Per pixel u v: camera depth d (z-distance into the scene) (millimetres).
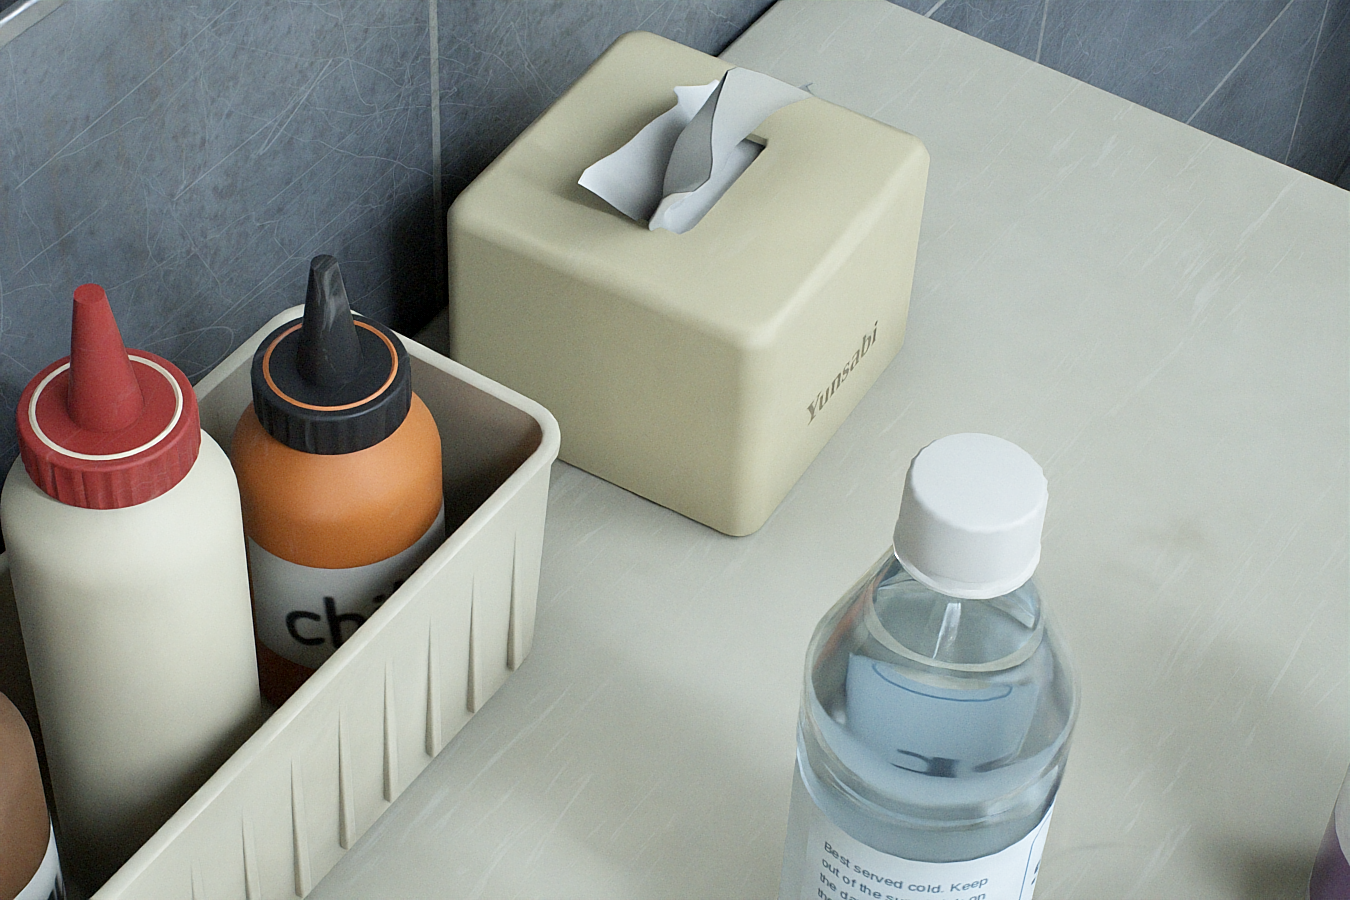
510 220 843
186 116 772
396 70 860
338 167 855
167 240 791
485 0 888
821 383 871
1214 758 821
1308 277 972
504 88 925
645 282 827
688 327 821
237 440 754
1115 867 792
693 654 841
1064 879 788
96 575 655
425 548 769
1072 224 987
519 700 826
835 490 891
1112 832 800
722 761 813
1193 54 1646
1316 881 757
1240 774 817
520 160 863
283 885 749
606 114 881
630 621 849
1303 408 926
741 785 807
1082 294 962
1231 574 873
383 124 867
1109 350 942
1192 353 943
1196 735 827
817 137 877
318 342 723
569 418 878
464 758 810
